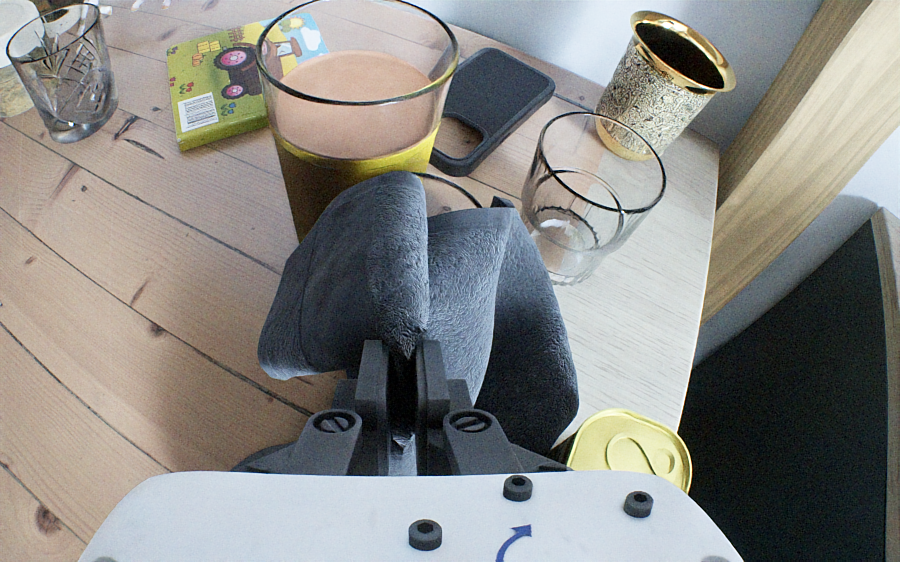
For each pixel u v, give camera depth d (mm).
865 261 423
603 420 213
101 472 233
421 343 160
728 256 488
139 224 314
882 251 395
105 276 292
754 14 364
